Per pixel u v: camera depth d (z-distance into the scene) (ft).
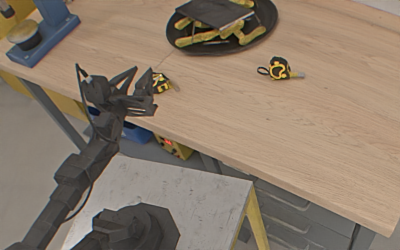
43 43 3.562
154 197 3.026
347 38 3.591
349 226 3.501
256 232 3.941
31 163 6.589
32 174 6.487
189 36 3.621
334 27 3.662
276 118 3.177
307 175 2.962
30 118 7.057
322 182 2.938
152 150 5.720
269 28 3.589
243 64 3.442
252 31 3.595
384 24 3.633
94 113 5.749
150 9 3.884
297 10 3.784
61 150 6.679
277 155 3.033
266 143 3.078
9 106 7.242
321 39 3.581
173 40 3.583
